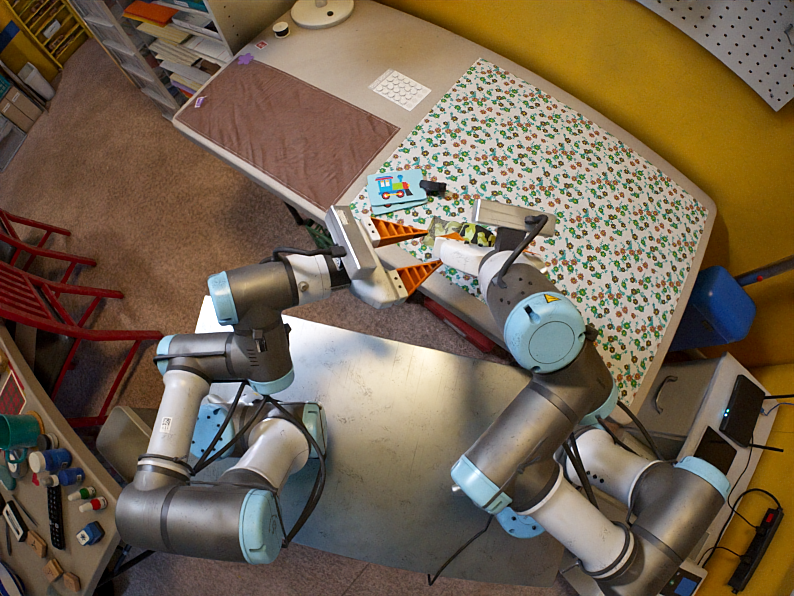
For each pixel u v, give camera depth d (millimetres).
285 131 730
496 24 716
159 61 1123
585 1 537
